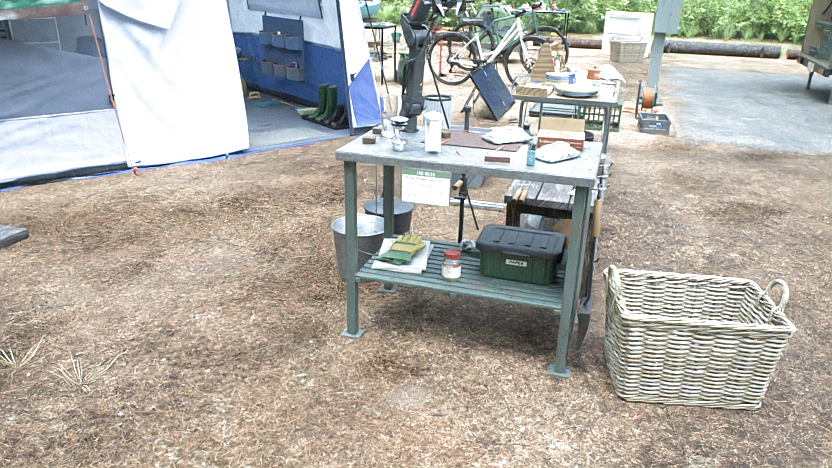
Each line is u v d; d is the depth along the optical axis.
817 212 4.168
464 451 2.006
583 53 12.482
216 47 4.873
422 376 2.372
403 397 2.253
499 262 2.491
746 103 7.819
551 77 4.019
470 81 8.896
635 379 2.225
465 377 2.373
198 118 4.923
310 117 6.337
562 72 4.217
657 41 7.377
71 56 4.374
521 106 3.953
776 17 13.642
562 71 4.380
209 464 1.927
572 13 13.900
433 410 2.190
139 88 4.617
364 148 2.376
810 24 8.832
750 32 13.893
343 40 5.611
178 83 4.792
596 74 4.494
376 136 2.553
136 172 4.553
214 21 4.846
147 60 4.650
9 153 4.222
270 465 1.929
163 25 4.590
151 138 4.723
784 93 8.587
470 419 2.150
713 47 12.602
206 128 4.952
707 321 2.103
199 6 4.786
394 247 2.652
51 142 4.360
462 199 2.928
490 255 2.496
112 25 4.479
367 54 5.802
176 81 4.777
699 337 2.120
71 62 4.396
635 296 2.464
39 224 3.662
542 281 2.473
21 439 2.009
